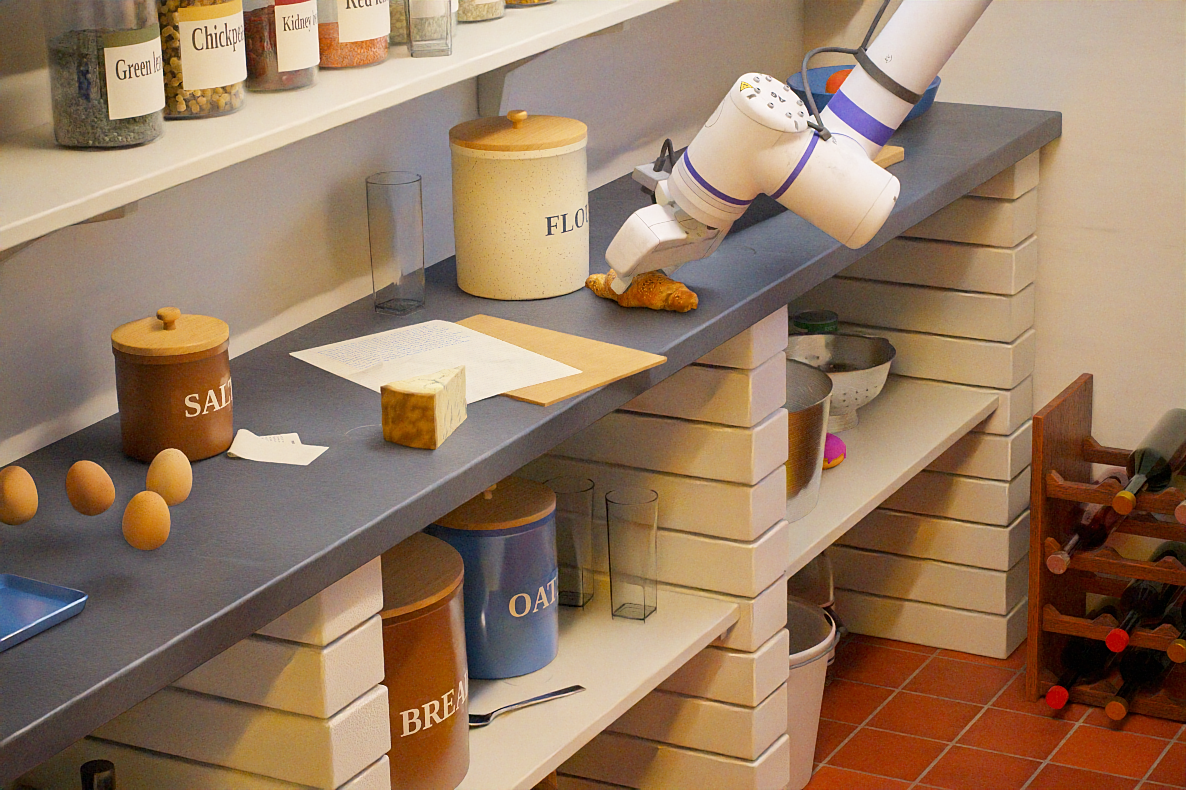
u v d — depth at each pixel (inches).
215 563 102.05
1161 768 163.50
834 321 175.82
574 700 131.41
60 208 99.29
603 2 136.34
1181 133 168.82
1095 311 174.86
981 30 173.19
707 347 130.34
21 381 113.88
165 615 97.36
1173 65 167.85
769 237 144.60
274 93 117.35
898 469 161.15
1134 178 171.10
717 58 168.27
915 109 165.79
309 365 125.27
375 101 116.81
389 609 117.10
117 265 118.60
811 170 126.40
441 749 120.86
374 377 123.14
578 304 133.55
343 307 134.18
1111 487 166.99
